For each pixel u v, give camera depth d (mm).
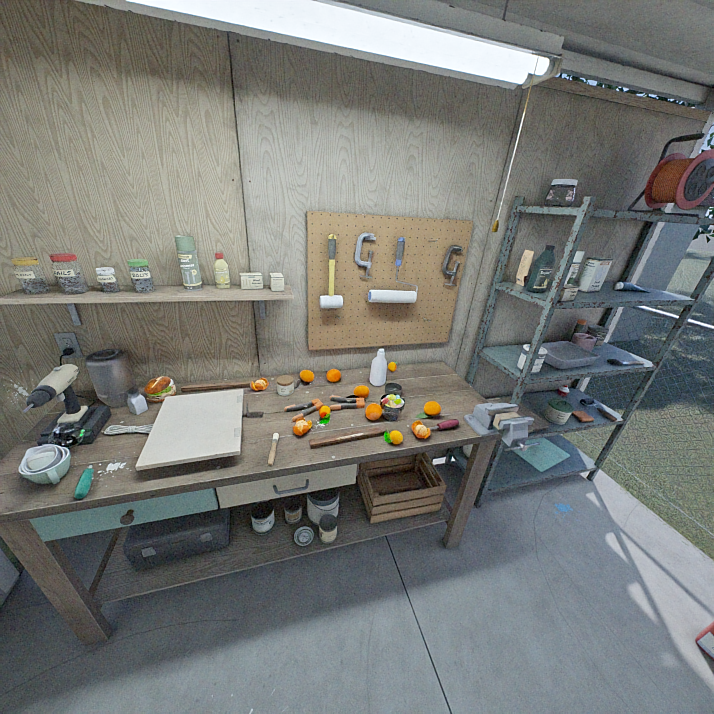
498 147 1362
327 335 1528
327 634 1333
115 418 1202
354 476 1190
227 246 1251
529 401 2082
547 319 1370
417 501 1589
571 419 1926
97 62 929
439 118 1247
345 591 1485
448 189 1387
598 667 1292
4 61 881
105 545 1605
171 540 1310
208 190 1148
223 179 1145
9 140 954
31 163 990
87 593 1162
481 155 1358
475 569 1614
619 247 1811
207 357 1440
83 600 1136
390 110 1189
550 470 2091
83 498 888
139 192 1097
